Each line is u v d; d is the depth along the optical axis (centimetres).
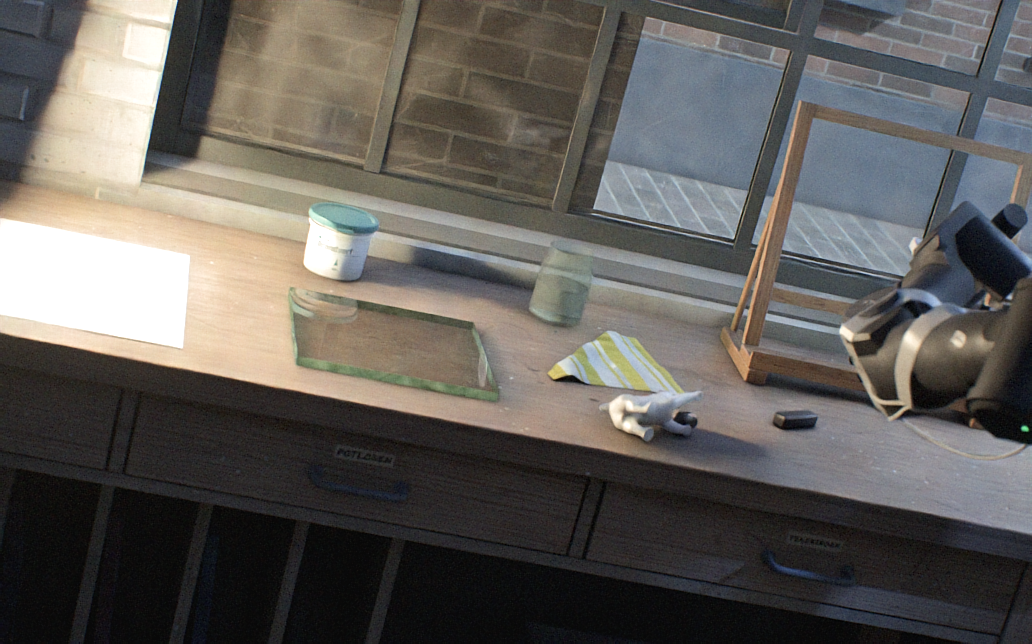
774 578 267.9
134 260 277.0
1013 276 247.7
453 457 257.4
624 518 262.7
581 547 264.0
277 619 273.5
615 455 254.9
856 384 296.2
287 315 272.0
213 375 246.0
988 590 271.8
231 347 255.8
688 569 266.2
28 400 249.1
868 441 282.9
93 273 268.2
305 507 258.2
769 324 316.2
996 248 248.2
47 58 293.2
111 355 243.9
